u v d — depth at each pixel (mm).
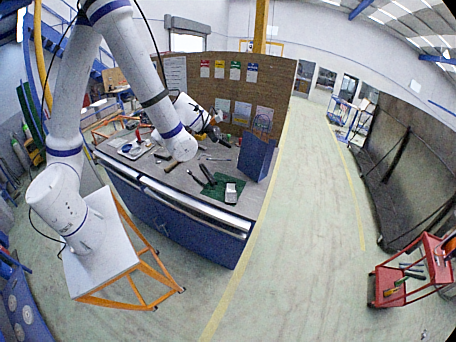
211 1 5383
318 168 2310
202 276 1114
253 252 1298
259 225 1522
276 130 896
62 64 215
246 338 716
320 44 6395
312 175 2165
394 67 4313
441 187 515
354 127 3831
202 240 938
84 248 357
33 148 1696
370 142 2502
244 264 1210
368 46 4681
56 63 1759
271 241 1382
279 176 2115
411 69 3429
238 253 831
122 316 731
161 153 825
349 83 6984
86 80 313
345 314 718
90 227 381
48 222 246
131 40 238
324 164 2412
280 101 778
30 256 740
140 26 3395
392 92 5372
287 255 1262
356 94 5268
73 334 407
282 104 783
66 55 206
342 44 5634
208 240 891
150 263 1149
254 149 650
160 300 781
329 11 4559
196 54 787
